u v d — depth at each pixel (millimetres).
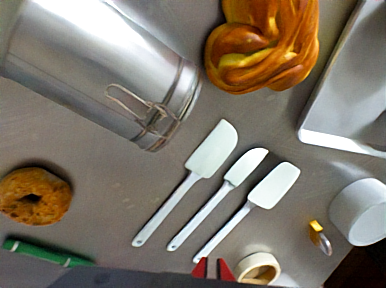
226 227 481
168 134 241
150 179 401
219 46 288
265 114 391
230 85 315
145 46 226
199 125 374
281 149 432
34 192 340
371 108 428
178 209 445
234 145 398
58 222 400
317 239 541
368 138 460
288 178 448
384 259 2207
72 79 208
